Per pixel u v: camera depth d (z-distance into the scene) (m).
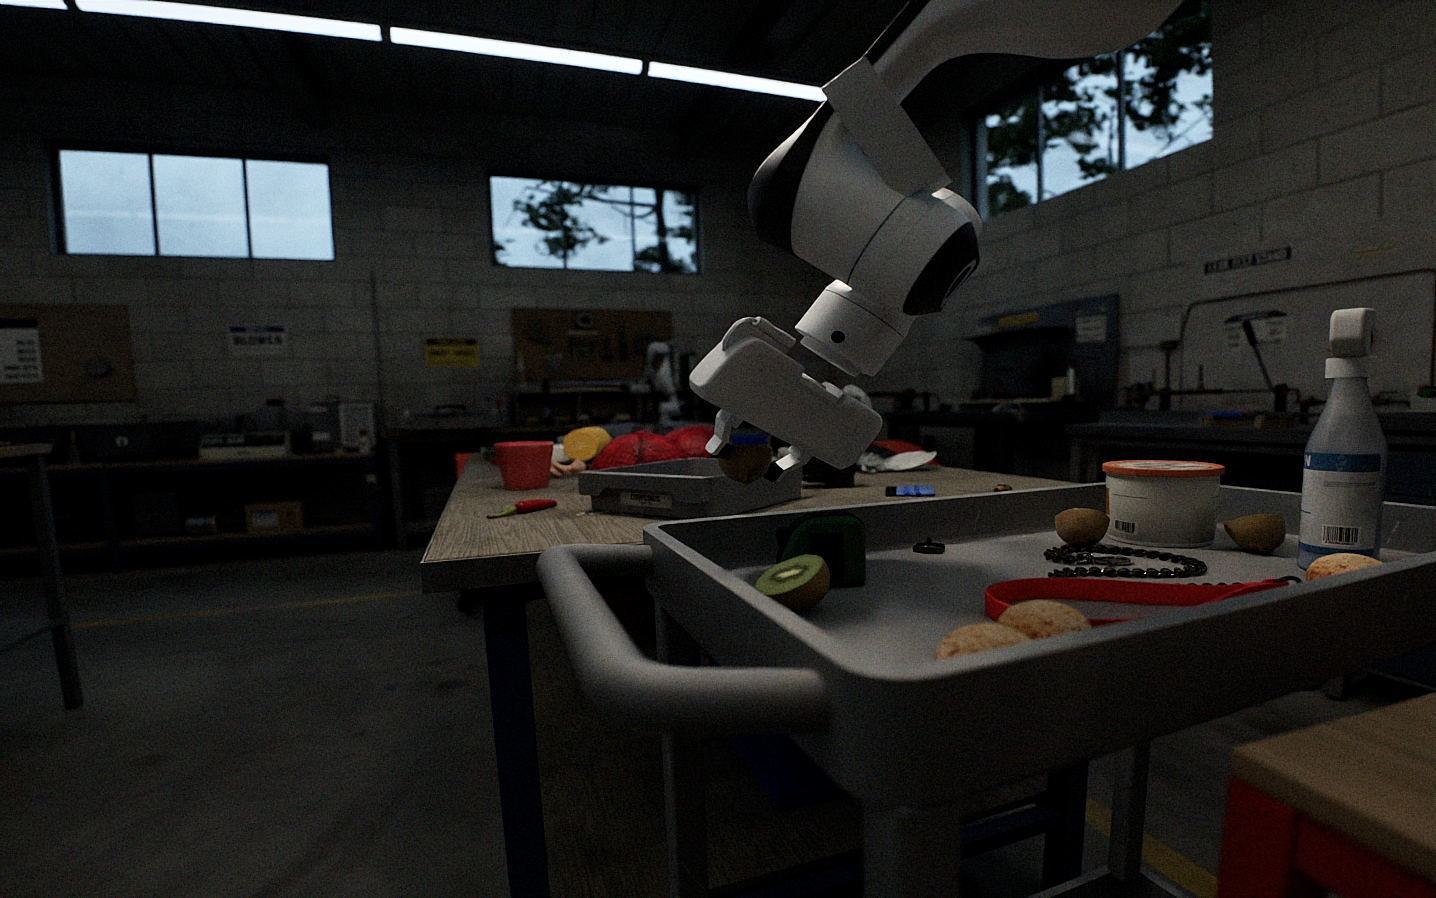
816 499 1.034
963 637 0.370
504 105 4.739
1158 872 1.169
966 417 3.176
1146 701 0.322
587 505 1.028
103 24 3.415
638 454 1.160
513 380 5.009
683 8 3.579
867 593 0.569
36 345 3.973
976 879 1.178
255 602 3.074
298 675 2.194
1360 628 0.391
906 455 1.511
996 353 3.920
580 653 0.324
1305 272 2.358
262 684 2.120
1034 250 3.614
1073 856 1.108
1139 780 0.908
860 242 0.485
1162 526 0.700
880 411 5.184
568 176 5.072
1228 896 0.278
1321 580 0.386
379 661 2.317
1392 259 2.105
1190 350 2.800
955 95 4.100
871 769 0.280
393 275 4.664
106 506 3.650
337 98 4.438
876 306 0.571
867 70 0.457
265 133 4.313
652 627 1.926
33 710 1.910
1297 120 2.355
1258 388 2.549
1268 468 2.562
